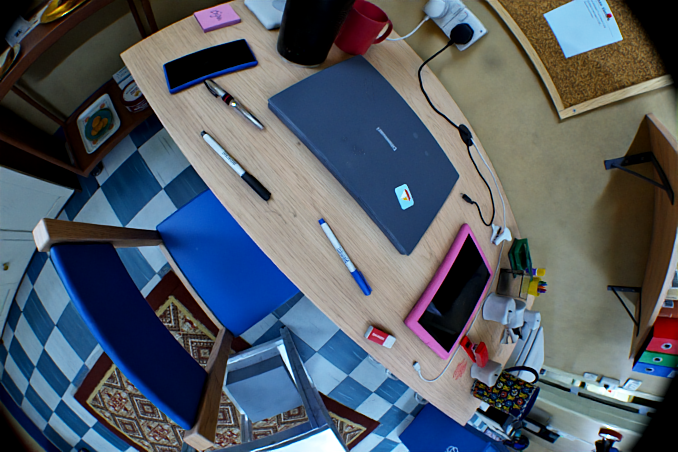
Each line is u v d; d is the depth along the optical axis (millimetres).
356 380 1113
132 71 199
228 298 516
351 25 269
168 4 486
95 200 675
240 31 264
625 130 121
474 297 396
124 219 743
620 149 151
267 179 278
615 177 188
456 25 267
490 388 377
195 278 489
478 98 398
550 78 211
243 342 914
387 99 327
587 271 355
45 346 422
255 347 827
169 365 223
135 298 247
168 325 792
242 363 772
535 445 1822
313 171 300
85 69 408
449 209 396
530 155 378
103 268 204
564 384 834
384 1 347
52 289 517
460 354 405
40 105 272
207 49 236
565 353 557
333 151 285
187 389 218
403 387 1237
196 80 234
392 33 391
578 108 195
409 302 349
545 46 174
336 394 1064
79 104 515
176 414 162
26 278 416
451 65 385
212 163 252
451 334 367
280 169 284
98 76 508
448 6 249
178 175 853
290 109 267
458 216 406
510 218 509
